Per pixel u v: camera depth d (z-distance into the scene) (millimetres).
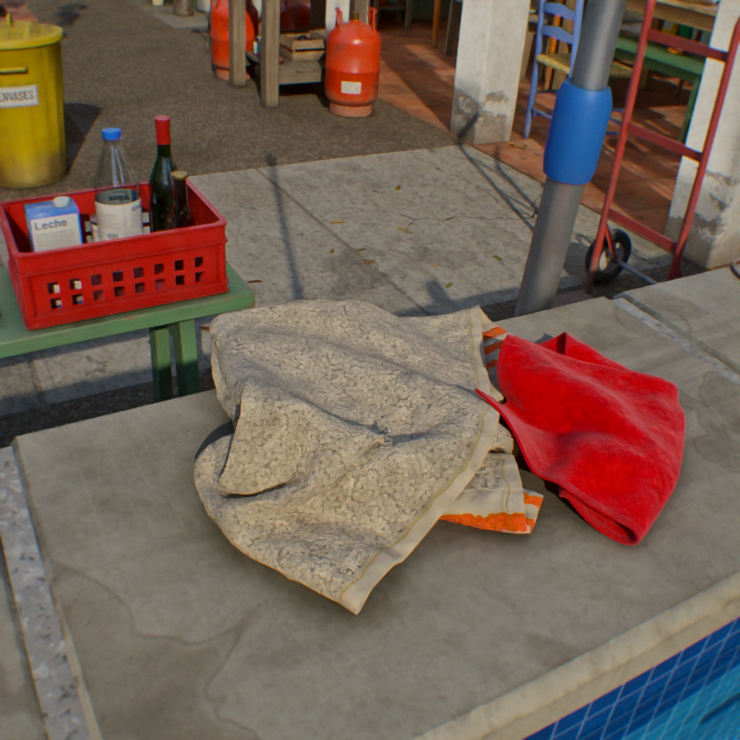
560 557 408
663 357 587
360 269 2727
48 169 3214
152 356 1882
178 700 324
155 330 1787
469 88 3978
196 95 4569
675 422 491
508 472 434
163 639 350
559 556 409
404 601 378
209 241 1503
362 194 3337
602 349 591
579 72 543
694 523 435
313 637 357
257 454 388
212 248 1518
